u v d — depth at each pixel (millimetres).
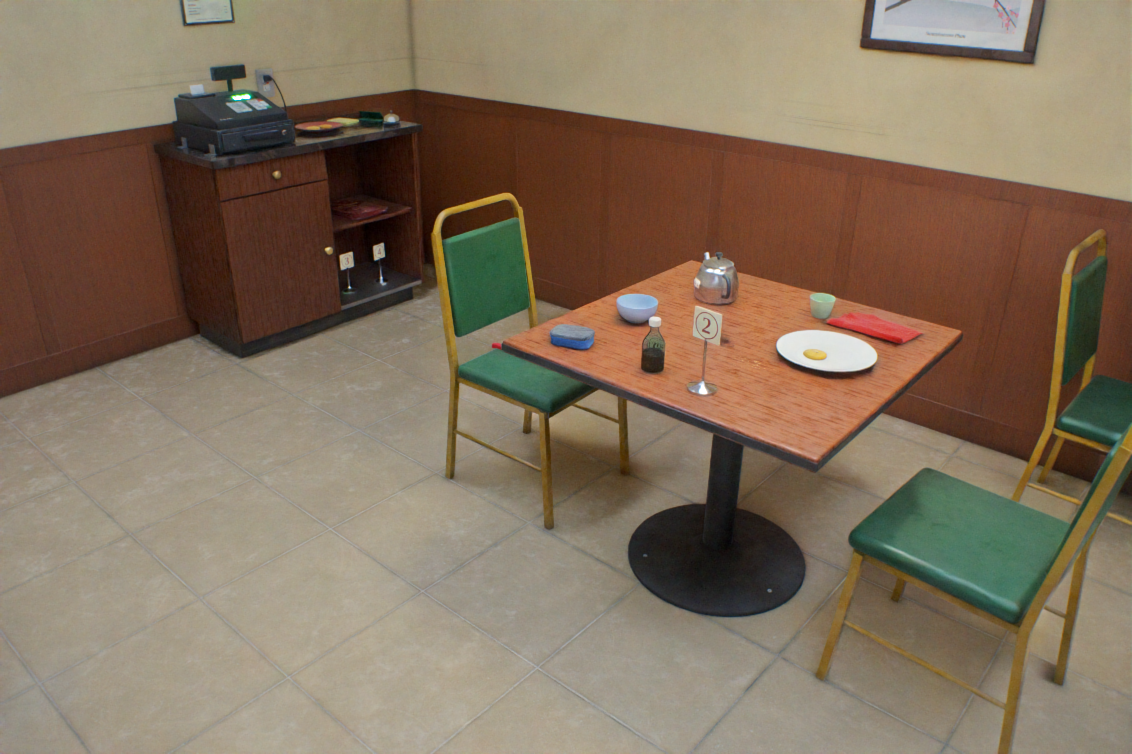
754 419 1887
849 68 3107
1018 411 3101
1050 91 2702
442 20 4380
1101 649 2264
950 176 2990
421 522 2775
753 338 2288
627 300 2422
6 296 3417
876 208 3209
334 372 3762
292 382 3671
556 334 2217
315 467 3064
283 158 3651
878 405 1953
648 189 3874
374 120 4218
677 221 3827
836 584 2513
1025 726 2033
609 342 2255
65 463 3063
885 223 3205
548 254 4422
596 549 2657
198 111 3499
